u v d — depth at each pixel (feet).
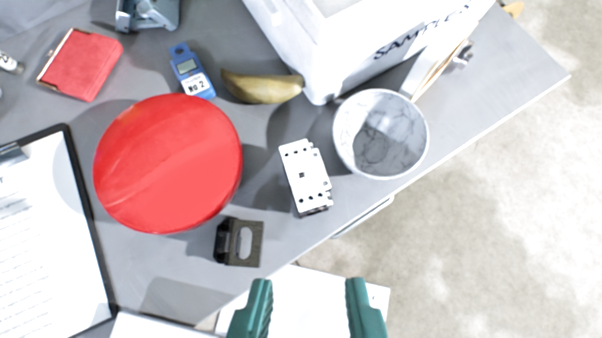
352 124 1.507
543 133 4.620
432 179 4.441
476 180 4.431
